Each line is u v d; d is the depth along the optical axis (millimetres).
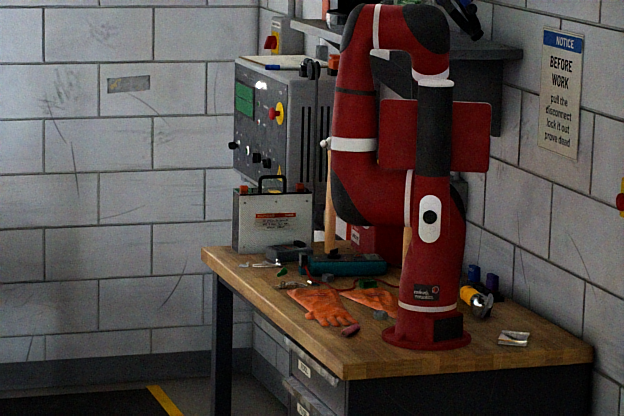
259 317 6905
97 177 6691
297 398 4388
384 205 4265
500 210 4771
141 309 6834
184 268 6857
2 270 6637
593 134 4262
